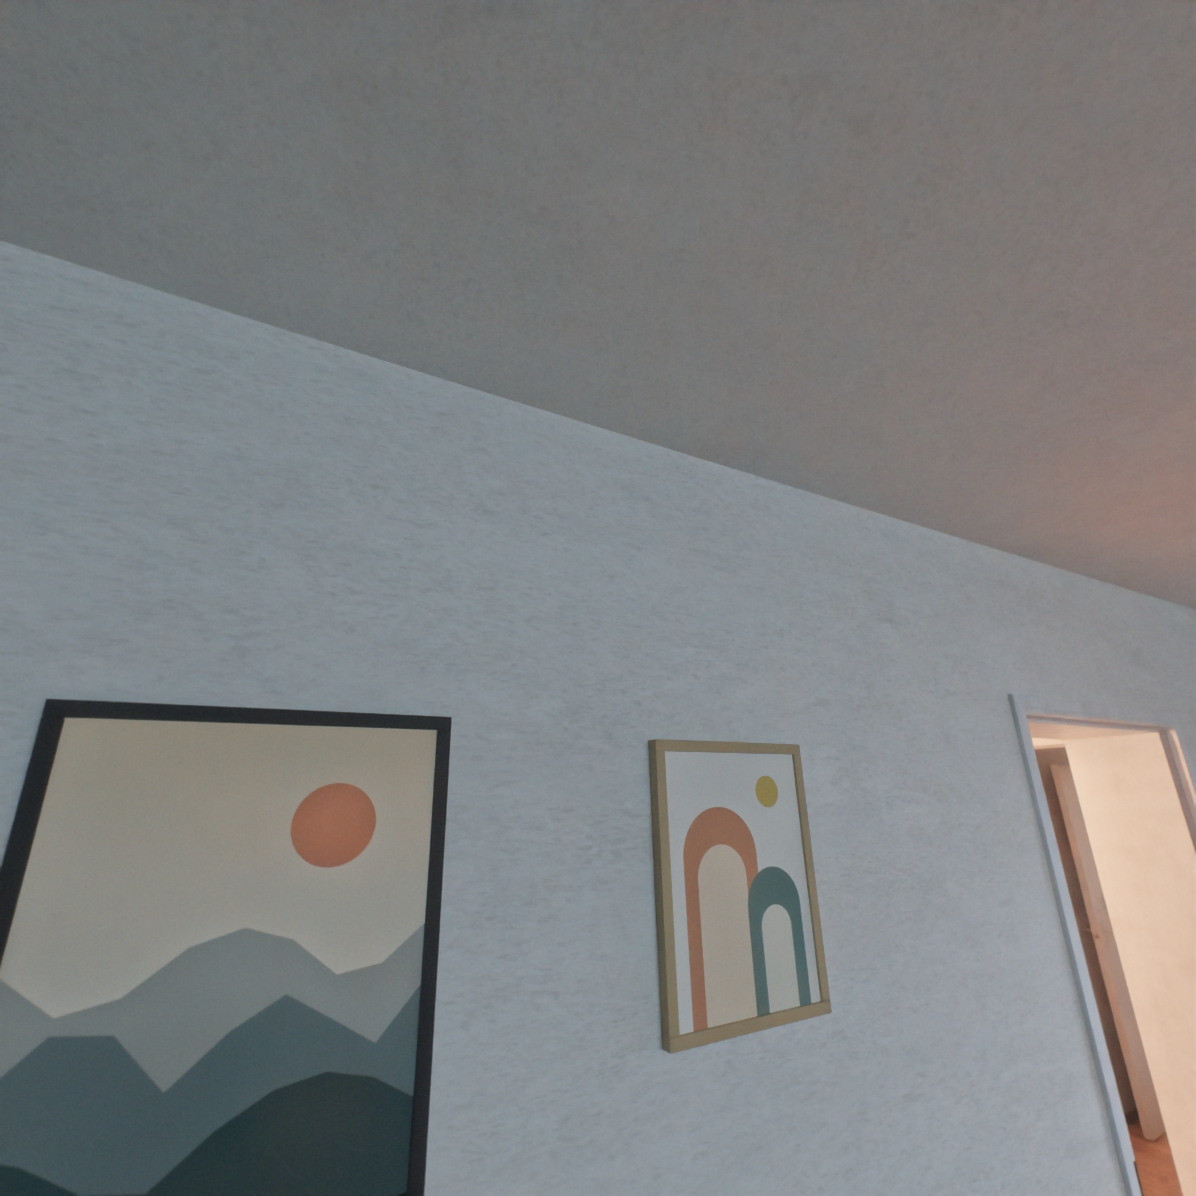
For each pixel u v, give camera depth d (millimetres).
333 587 823
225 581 762
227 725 707
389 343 922
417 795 786
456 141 644
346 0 531
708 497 1229
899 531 1531
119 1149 575
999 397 1076
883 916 1142
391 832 759
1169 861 1911
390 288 824
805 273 813
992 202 722
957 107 623
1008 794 1441
